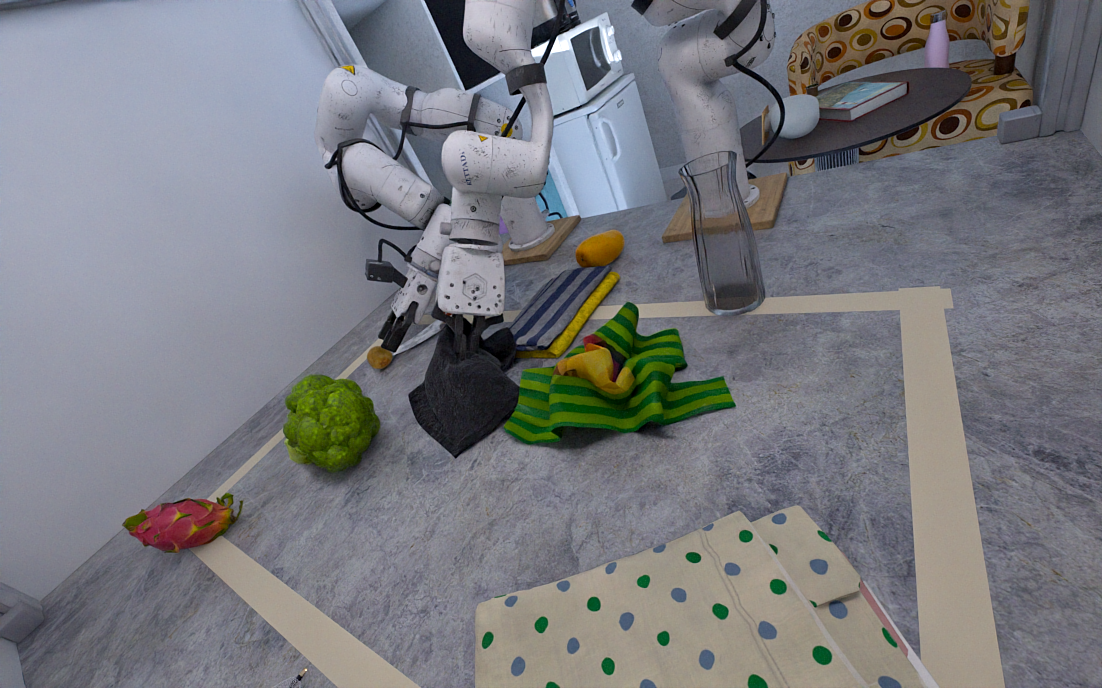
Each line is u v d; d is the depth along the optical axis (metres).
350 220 1.199
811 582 0.318
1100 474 0.318
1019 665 0.263
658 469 0.468
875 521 0.351
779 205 0.795
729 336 0.585
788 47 2.461
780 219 0.763
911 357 0.452
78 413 0.789
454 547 0.495
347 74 0.789
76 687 0.559
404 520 0.558
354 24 1.570
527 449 0.570
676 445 0.483
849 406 0.437
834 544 0.336
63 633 0.656
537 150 0.587
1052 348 0.402
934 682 0.269
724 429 0.475
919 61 2.255
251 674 0.471
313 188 1.121
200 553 0.676
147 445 0.864
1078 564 0.286
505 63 0.547
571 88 1.895
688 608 0.331
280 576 0.569
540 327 0.738
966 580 0.302
